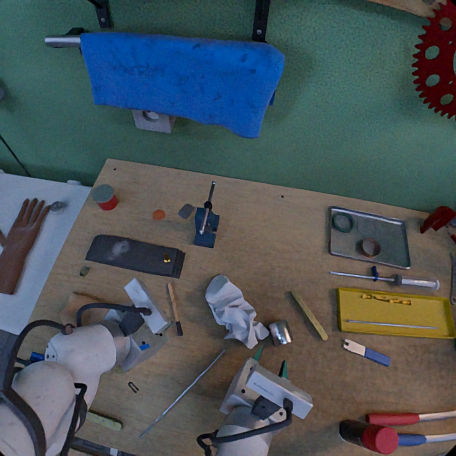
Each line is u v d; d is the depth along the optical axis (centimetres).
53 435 24.5
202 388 52.9
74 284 62.5
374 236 71.9
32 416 22.5
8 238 73.2
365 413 51.0
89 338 37.4
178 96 49.3
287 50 47.9
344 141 62.9
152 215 72.9
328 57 47.5
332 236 71.5
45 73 59.8
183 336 57.9
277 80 42.6
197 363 55.3
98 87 50.3
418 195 72.8
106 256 64.0
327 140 63.7
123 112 67.2
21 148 86.3
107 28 49.1
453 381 53.6
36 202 80.8
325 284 65.0
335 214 73.8
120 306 36.6
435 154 60.1
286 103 57.5
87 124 72.6
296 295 62.0
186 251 68.0
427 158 61.6
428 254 70.1
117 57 43.9
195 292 62.8
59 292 61.3
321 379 54.3
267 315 60.8
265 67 41.0
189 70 44.8
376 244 69.9
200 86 46.5
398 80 47.9
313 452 47.4
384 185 72.4
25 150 86.9
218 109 50.0
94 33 41.8
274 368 55.3
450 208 67.8
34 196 81.9
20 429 20.9
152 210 73.8
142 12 45.9
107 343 39.0
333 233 71.9
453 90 41.8
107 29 49.3
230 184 79.4
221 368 55.0
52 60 56.5
